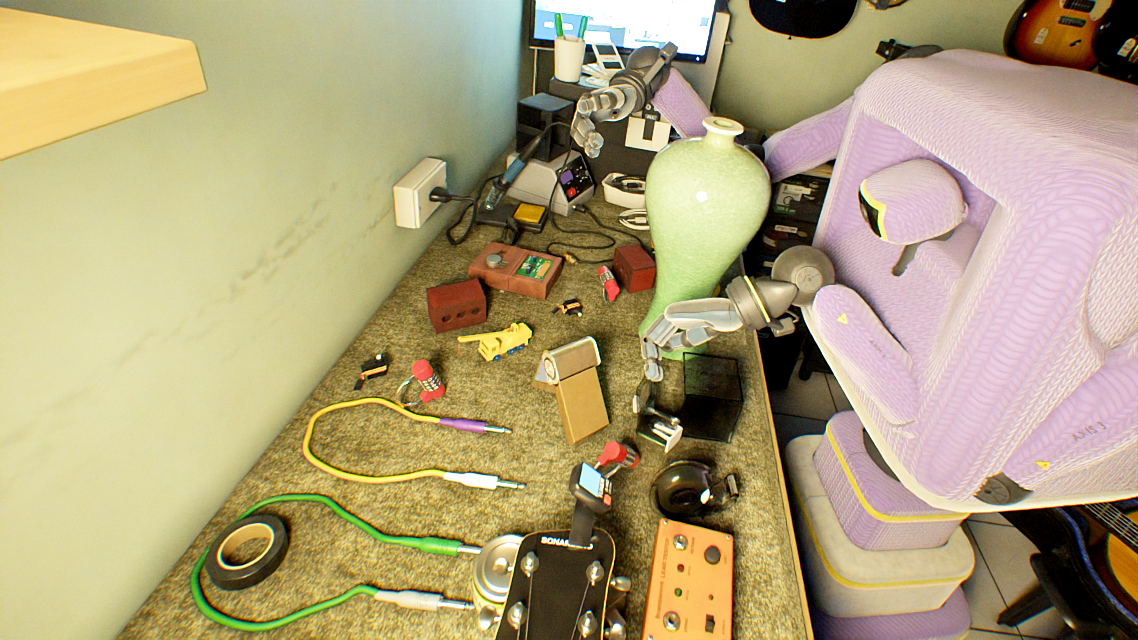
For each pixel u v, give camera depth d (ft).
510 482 1.958
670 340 2.225
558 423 2.255
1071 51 5.652
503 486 1.950
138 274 1.331
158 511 1.514
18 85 0.491
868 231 2.406
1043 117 1.590
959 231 2.162
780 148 3.054
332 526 1.757
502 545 1.653
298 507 1.791
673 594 1.614
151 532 1.502
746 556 1.898
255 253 1.736
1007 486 1.813
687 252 2.321
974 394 1.704
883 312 2.160
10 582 1.148
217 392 1.668
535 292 2.916
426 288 2.608
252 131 1.635
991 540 5.106
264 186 1.727
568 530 1.533
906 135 2.007
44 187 1.088
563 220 3.726
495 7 3.739
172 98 0.649
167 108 1.336
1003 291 1.563
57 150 1.101
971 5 5.872
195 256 1.497
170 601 1.514
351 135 2.186
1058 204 1.414
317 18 1.853
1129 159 1.376
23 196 1.054
